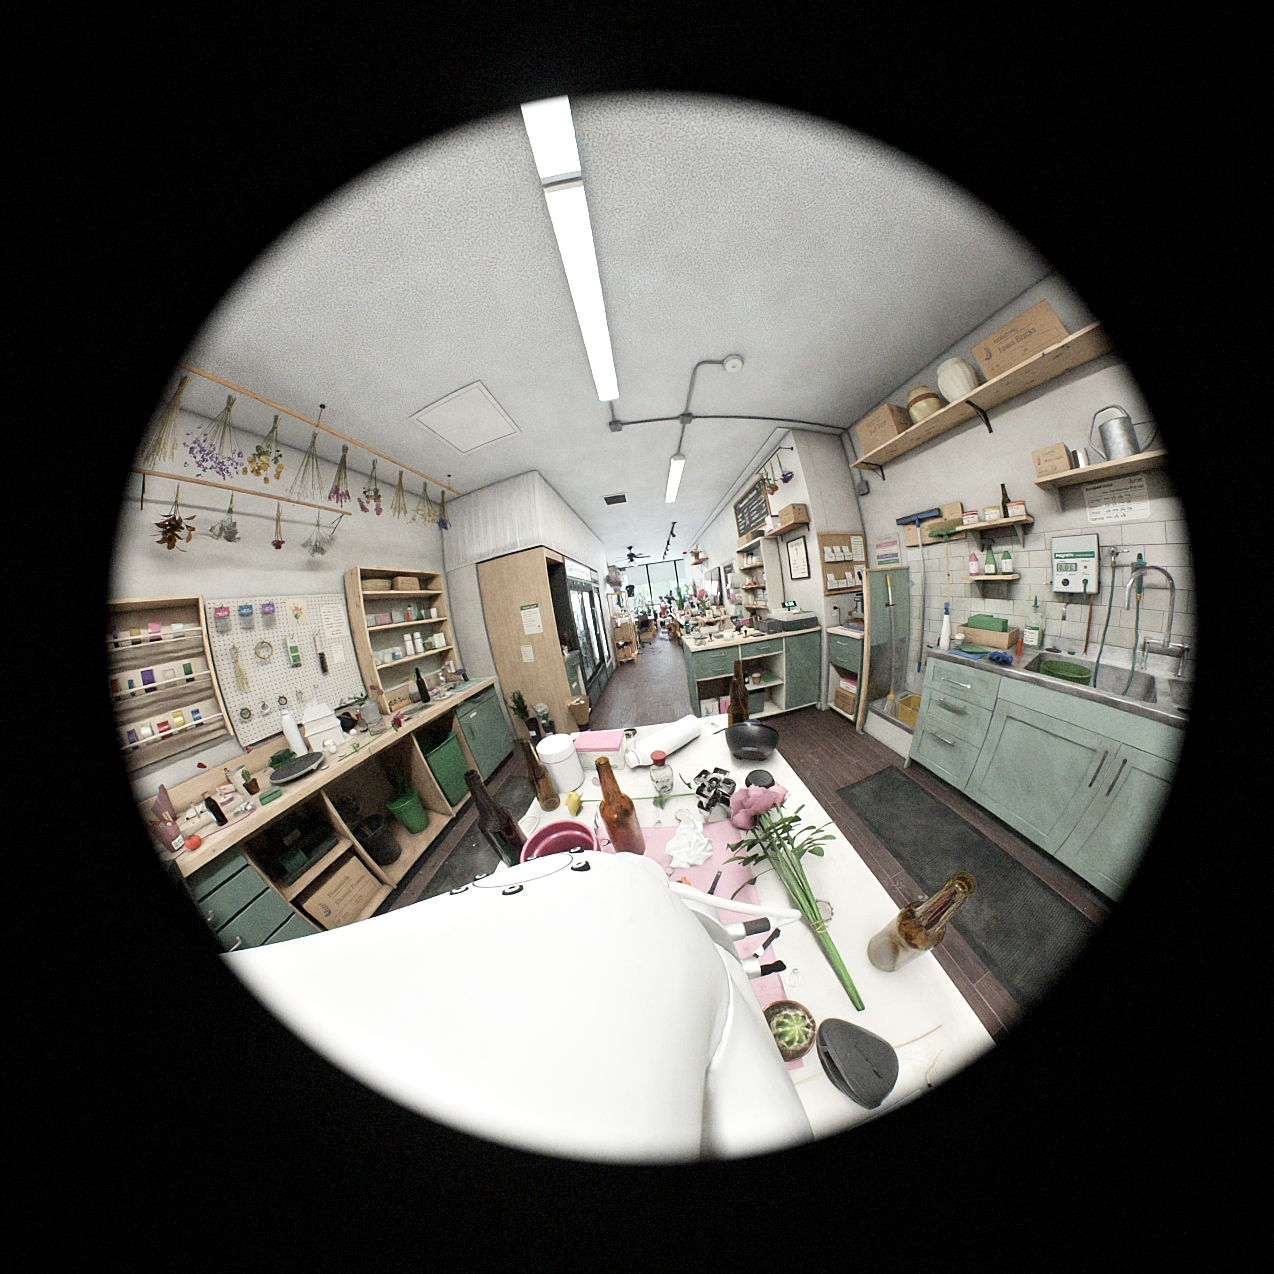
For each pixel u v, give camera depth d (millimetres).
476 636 2223
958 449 689
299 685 615
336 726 686
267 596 459
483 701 1787
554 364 890
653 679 3970
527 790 1568
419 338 423
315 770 438
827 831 328
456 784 1275
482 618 2197
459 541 2079
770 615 2308
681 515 4289
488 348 649
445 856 859
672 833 422
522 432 1414
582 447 1816
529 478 2005
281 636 535
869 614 1438
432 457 1283
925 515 1081
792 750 1640
